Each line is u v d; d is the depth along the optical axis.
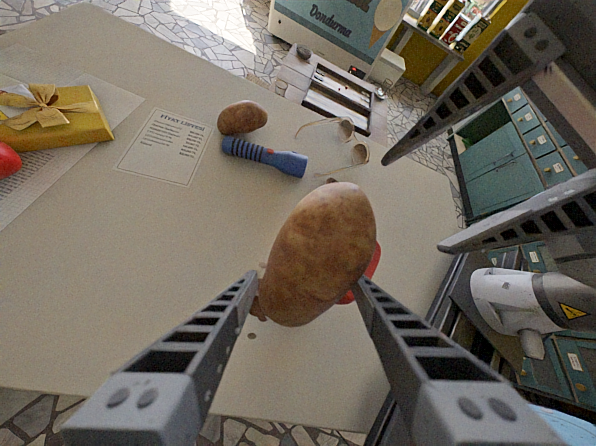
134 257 0.260
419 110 2.468
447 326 0.333
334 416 0.263
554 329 0.303
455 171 2.150
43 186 0.258
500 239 0.089
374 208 0.445
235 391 0.240
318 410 0.260
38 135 0.259
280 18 1.825
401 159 0.561
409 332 0.069
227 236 0.311
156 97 0.371
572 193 0.083
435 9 2.009
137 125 0.336
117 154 0.306
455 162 2.192
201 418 0.059
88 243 0.250
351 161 0.485
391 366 0.069
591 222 0.081
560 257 0.296
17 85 0.272
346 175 0.459
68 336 0.213
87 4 0.406
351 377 0.289
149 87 0.375
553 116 0.103
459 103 0.097
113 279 0.244
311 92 0.981
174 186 0.315
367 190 0.462
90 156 0.292
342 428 0.260
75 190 0.268
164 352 0.063
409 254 0.424
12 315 0.206
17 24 1.143
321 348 0.291
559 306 0.284
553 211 0.084
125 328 0.230
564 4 0.081
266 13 2.166
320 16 1.753
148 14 1.539
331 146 0.482
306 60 1.100
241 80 0.470
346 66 2.043
